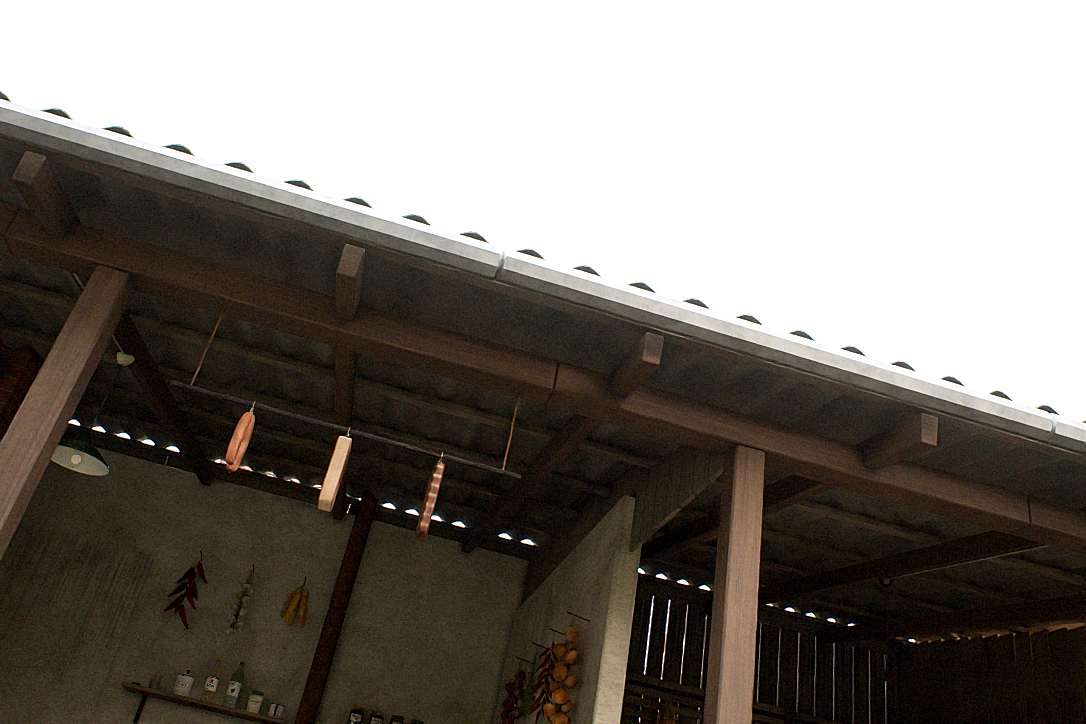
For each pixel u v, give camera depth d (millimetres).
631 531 4129
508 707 4992
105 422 6029
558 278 2581
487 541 6537
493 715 5944
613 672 3857
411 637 6060
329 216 2501
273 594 5976
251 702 5496
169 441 6257
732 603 2760
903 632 5768
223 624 5808
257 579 5890
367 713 5761
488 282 2770
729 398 3380
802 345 2673
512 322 3157
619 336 3072
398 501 6307
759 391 3198
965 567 4801
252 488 6294
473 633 6173
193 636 5729
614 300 2599
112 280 2777
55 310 4183
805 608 6771
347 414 3900
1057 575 4358
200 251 3190
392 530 6385
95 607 5667
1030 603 4732
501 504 4973
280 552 6120
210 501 6170
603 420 3080
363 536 6156
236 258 3123
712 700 2645
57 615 5590
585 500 5268
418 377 3896
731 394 3353
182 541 5996
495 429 4375
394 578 6224
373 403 4361
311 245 2964
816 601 6171
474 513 5881
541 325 3133
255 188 2478
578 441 3546
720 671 2652
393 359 2981
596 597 4248
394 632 6048
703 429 3034
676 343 2870
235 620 5714
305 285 3294
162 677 5464
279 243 2931
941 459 3472
